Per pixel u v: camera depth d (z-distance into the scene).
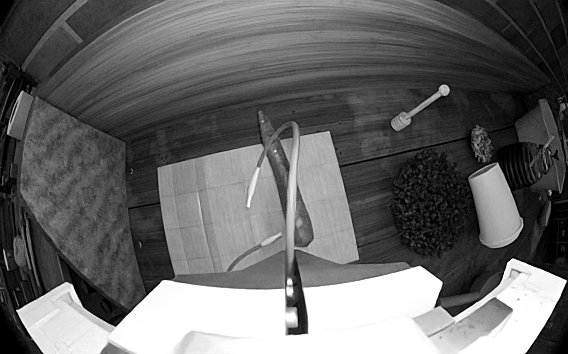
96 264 0.119
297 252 0.095
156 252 0.198
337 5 0.110
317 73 0.201
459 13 0.098
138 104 0.162
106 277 0.127
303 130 0.239
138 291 0.170
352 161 0.235
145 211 0.208
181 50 0.120
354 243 0.211
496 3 0.090
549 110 0.202
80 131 0.129
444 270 0.211
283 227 0.211
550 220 1.186
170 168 0.216
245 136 0.234
